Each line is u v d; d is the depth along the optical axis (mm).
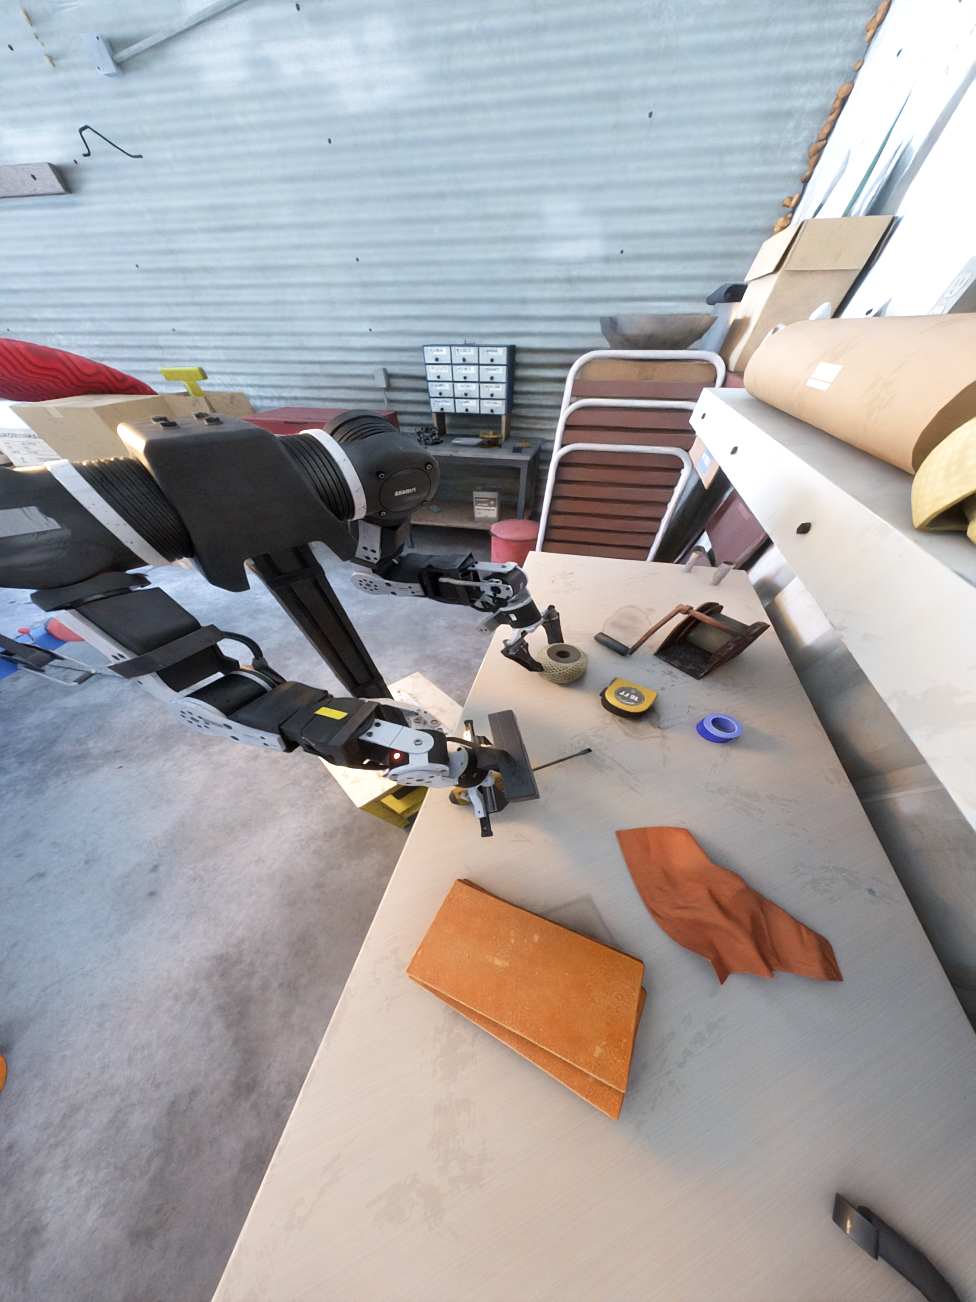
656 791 488
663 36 1103
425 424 2228
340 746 299
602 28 1114
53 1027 799
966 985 392
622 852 429
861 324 360
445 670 1632
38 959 885
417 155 1380
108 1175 659
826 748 538
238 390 2269
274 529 322
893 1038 318
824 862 423
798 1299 233
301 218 1574
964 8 713
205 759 1295
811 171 1239
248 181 1515
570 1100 293
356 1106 290
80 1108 716
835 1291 235
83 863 1043
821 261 794
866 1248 236
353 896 983
